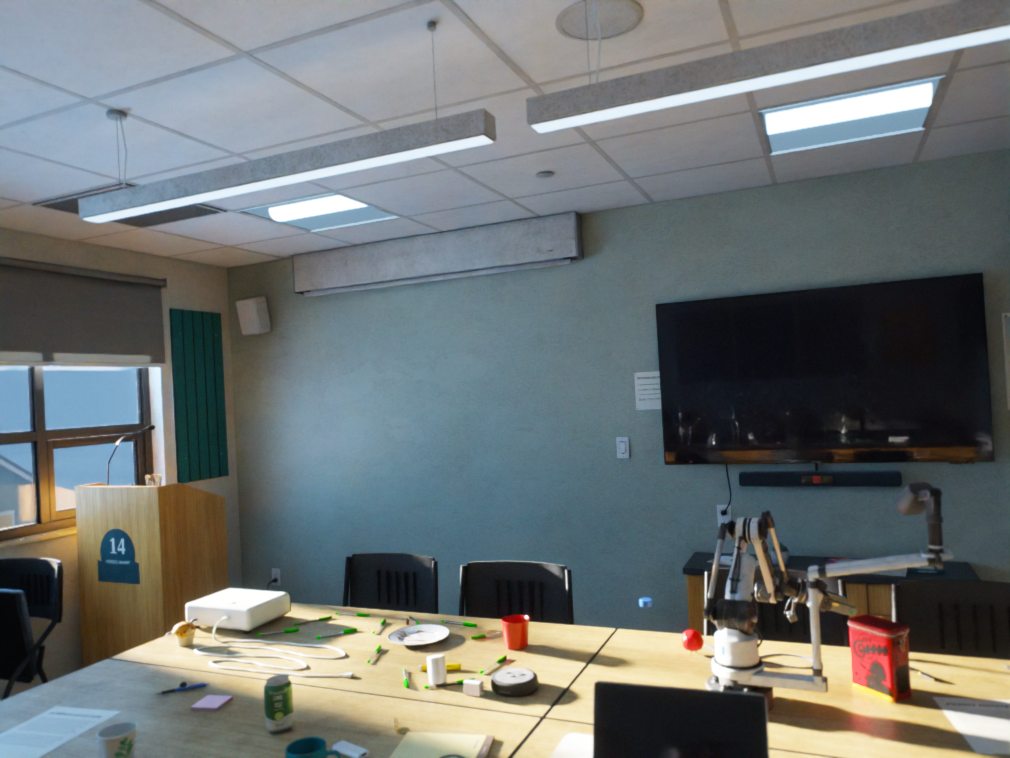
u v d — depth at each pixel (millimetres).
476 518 4370
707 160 3232
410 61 2125
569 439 4134
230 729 1828
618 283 4014
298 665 2248
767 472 3634
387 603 3160
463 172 3215
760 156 3212
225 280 5105
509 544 4286
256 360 5026
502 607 2901
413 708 1893
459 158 3021
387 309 4605
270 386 4980
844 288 3497
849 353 3491
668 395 3833
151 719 1912
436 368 4469
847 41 1488
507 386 4283
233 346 5107
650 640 2301
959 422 3314
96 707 2010
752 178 3562
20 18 1784
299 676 2156
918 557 1673
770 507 3712
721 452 3729
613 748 1407
